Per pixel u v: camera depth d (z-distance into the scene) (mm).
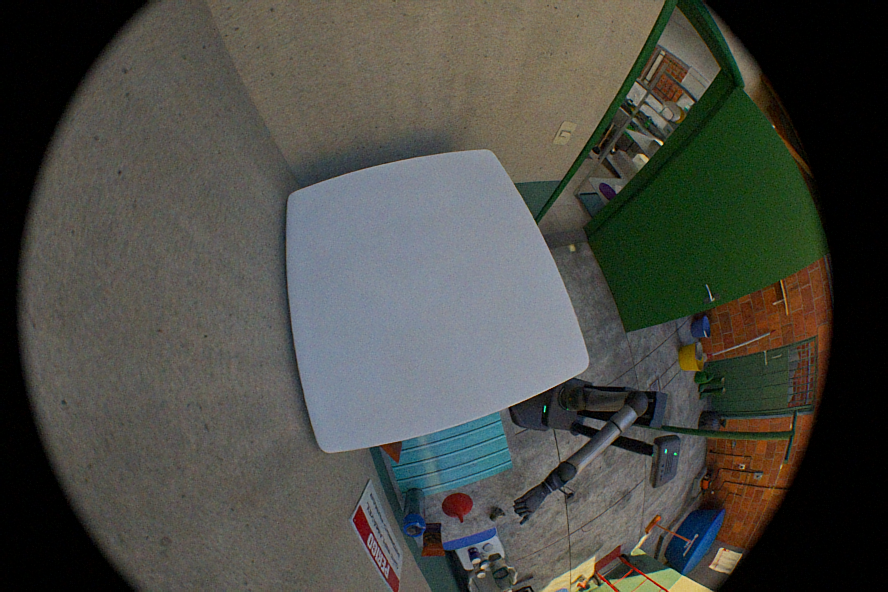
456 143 638
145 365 93
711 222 614
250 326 281
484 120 560
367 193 458
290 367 368
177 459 90
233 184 268
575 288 1794
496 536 900
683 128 537
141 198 92
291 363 376
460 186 466
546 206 1129
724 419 924
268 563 104
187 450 106
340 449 327
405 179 469
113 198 56
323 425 337
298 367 363
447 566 868
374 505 453
